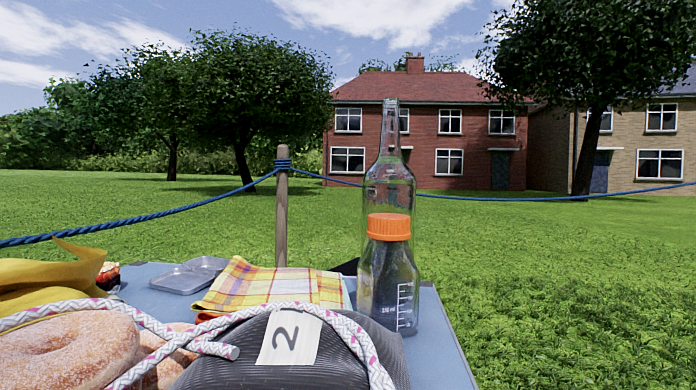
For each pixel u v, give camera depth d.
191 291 0.453
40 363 0.165
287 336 0.226
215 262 0.583
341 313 0.281
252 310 0.261
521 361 1.274
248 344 0.225
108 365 0.179
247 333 0.232
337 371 0.201
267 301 0.405
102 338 0.189
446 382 0.273
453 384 0.270
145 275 0.531
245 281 0.475
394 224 0.343
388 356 0.243
